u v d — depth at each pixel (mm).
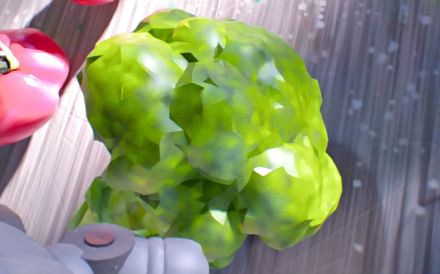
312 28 289
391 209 239
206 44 177
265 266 251
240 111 150
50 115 306
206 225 157
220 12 315
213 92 152
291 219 160
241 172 153
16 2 394
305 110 181
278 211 157
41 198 317
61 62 312
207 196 161
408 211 236
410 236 231
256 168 157
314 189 166
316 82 210
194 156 151
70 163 318
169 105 154
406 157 245
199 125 149
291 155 165
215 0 322
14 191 327
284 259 249
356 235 240
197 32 180
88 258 75
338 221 246
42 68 297
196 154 150
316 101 200
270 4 306
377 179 246
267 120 162
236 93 154
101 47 170
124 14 347
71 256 74
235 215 159
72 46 354
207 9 322
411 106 252
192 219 157
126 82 153
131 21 342
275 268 249
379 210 240
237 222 160
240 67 172
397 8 274
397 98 257
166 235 163
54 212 309
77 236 82
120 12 349
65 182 314
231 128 148
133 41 169
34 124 295
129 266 78
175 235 160
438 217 230
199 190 161
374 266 232
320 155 193
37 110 290
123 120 150
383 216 239
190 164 155
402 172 243
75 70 345
